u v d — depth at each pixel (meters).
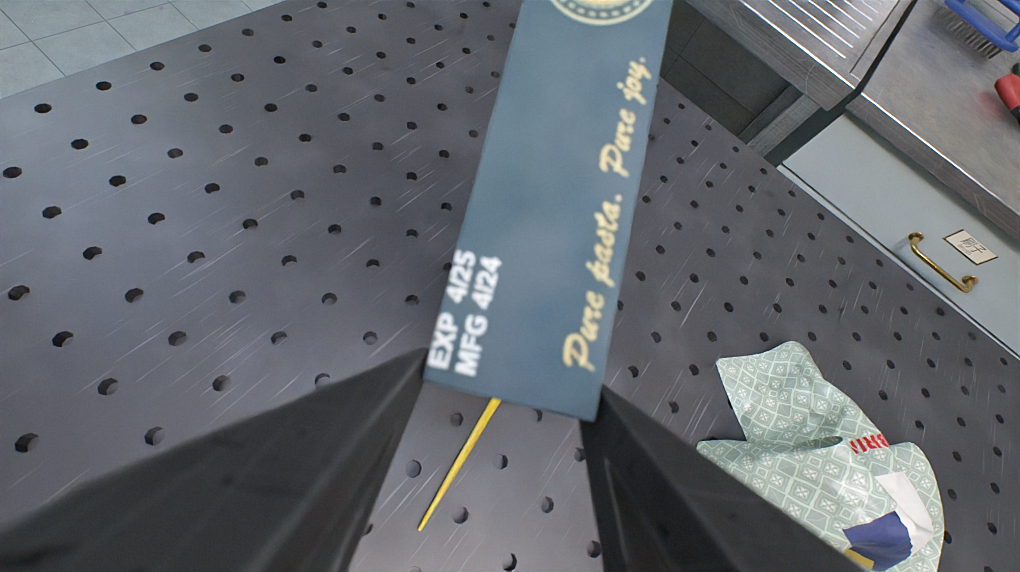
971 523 0.465
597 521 0.080
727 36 1.215
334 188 0.435
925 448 0.493
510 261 0.090
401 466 0.344
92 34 1.330
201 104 0.436
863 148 0.716
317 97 0.478
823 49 0.699
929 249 0.743
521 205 0.092
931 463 0.486
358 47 0.527
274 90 0.467
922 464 0.392
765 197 0.612
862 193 0.757
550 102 0.097
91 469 0.293
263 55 0.483
